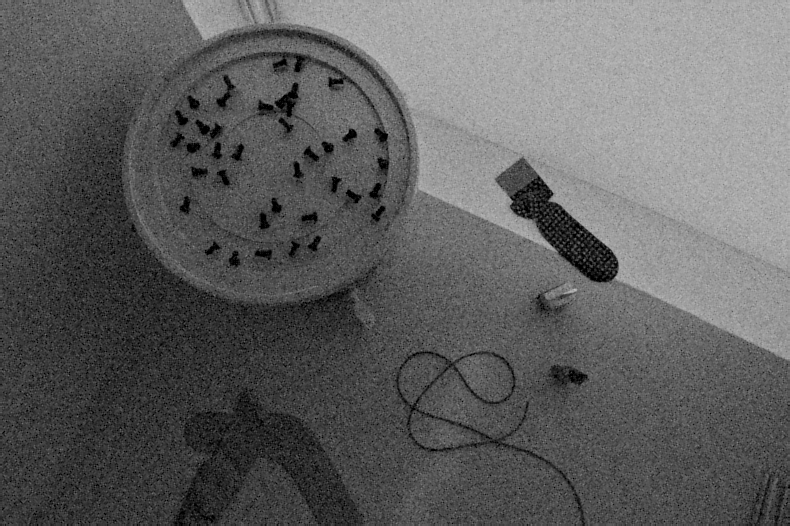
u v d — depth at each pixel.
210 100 0.568
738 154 0.683
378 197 0.555
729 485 0.869
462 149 0.958
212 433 0.860
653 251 0.935
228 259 0.539
